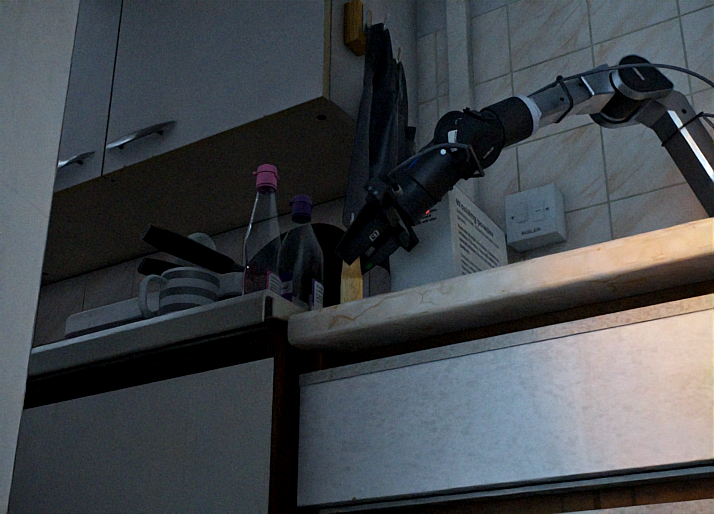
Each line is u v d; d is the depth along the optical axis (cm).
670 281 98.2
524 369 100.6
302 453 112.1
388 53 170.3
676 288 99.2
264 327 123.8
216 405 116.4
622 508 90.3
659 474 91.7
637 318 95.7
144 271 142.2
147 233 135.7
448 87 189.3
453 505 104.4
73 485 124.9
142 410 122.8
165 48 189.3
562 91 131.8
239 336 126.2
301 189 191.8
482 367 103.3
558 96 131.3
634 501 94.3
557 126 172.9
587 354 97.4
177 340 120.3
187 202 197.1
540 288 100.5
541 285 100.3
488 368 102.9
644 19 170.7
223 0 184.6
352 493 106.7
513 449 98.3
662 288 99.9
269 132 172.8
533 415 98.4
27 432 133.1
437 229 133.5
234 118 171.6
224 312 117.3
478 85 185.6
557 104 130.8
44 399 138.9
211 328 117.6
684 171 136.1
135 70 192.1
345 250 124.5
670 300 99.1
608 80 133.7
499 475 98.1
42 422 132.2
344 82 168.6
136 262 221.3
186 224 206.1
